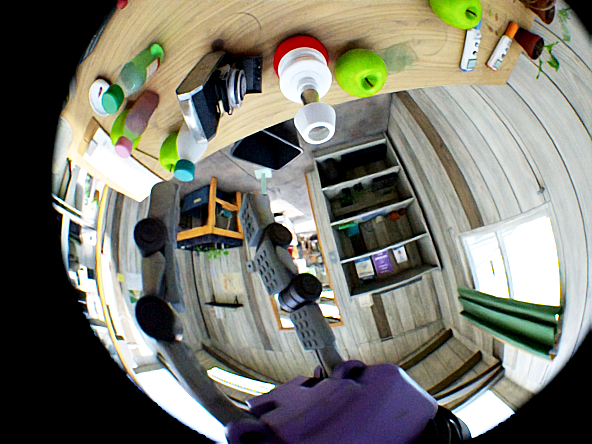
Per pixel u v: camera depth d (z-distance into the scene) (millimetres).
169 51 96
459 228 911
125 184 219
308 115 115
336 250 1398
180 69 132
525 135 323
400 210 1716
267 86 233
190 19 77
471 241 4564
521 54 194
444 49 218
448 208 1015
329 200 1969
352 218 1495
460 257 925
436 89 751
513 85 294
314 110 115
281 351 1284
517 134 359
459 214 890
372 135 1851
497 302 427
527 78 223
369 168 2135
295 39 147
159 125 184
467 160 710
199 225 2019
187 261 1758
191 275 1710
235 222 2072
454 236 987
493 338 419
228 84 140
